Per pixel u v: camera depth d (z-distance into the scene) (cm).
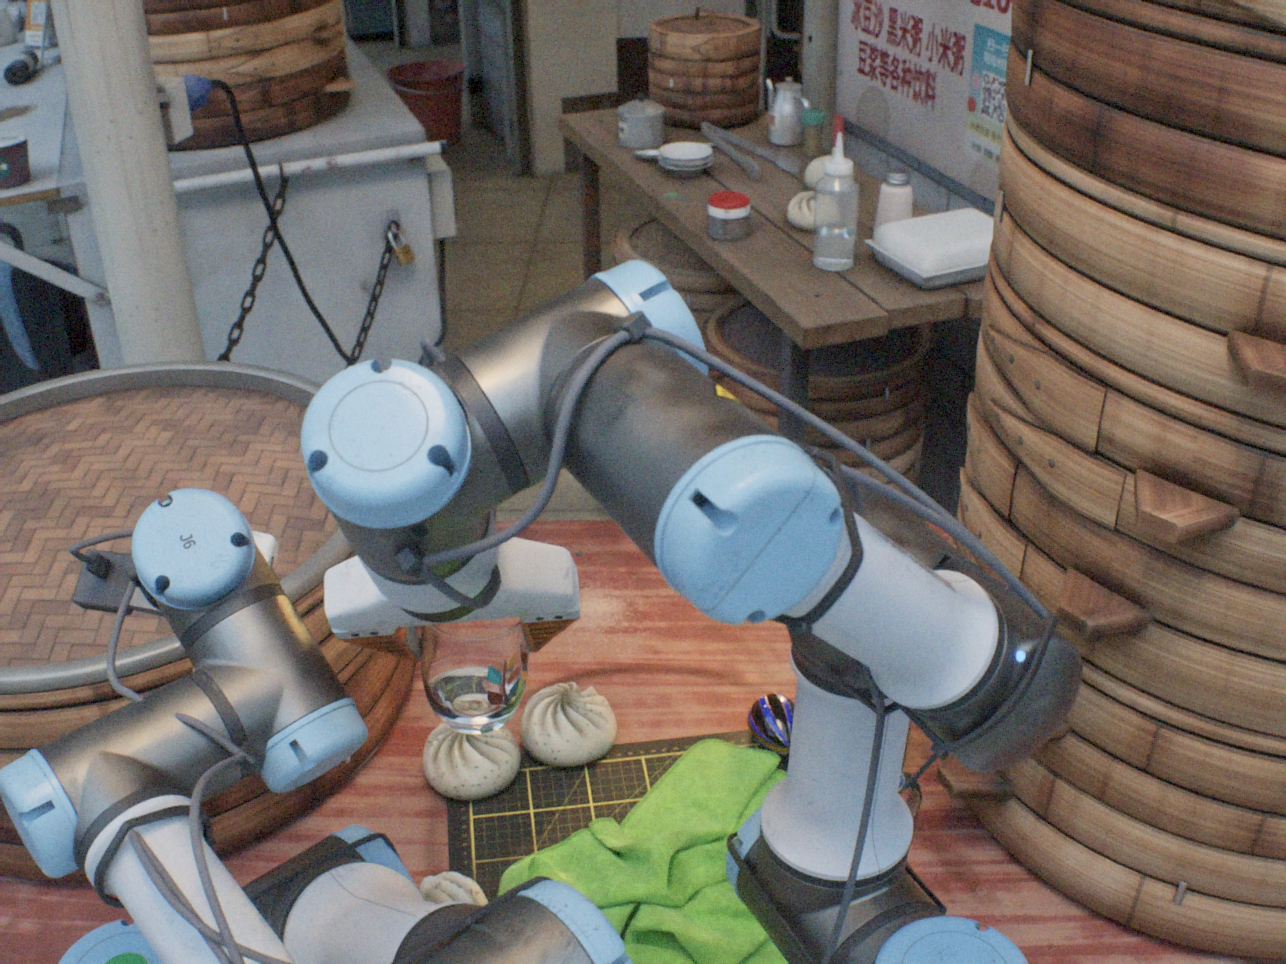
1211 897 90.1
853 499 50.9
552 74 437.9
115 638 68.0
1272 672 79.1
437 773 108.4
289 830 107.4
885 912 73.1
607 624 130.3
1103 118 73.5
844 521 47.4
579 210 425.0
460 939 57.7
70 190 229.0
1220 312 71.2
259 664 67.0
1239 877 87.9
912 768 112.1
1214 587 78.7
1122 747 88.5
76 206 230.7
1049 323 83.9
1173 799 87.4
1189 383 74.5
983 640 54.6
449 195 259.0
